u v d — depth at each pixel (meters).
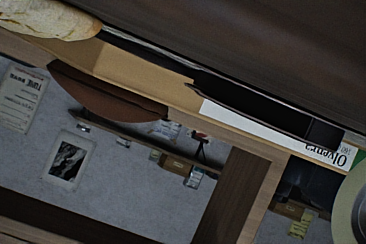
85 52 0.605
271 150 1.194
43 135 6.343
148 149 6.595
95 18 0.357
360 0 0.105
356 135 0.604
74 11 0.346
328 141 0.418
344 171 0.715
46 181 6.410
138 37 0.603
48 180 6.413
